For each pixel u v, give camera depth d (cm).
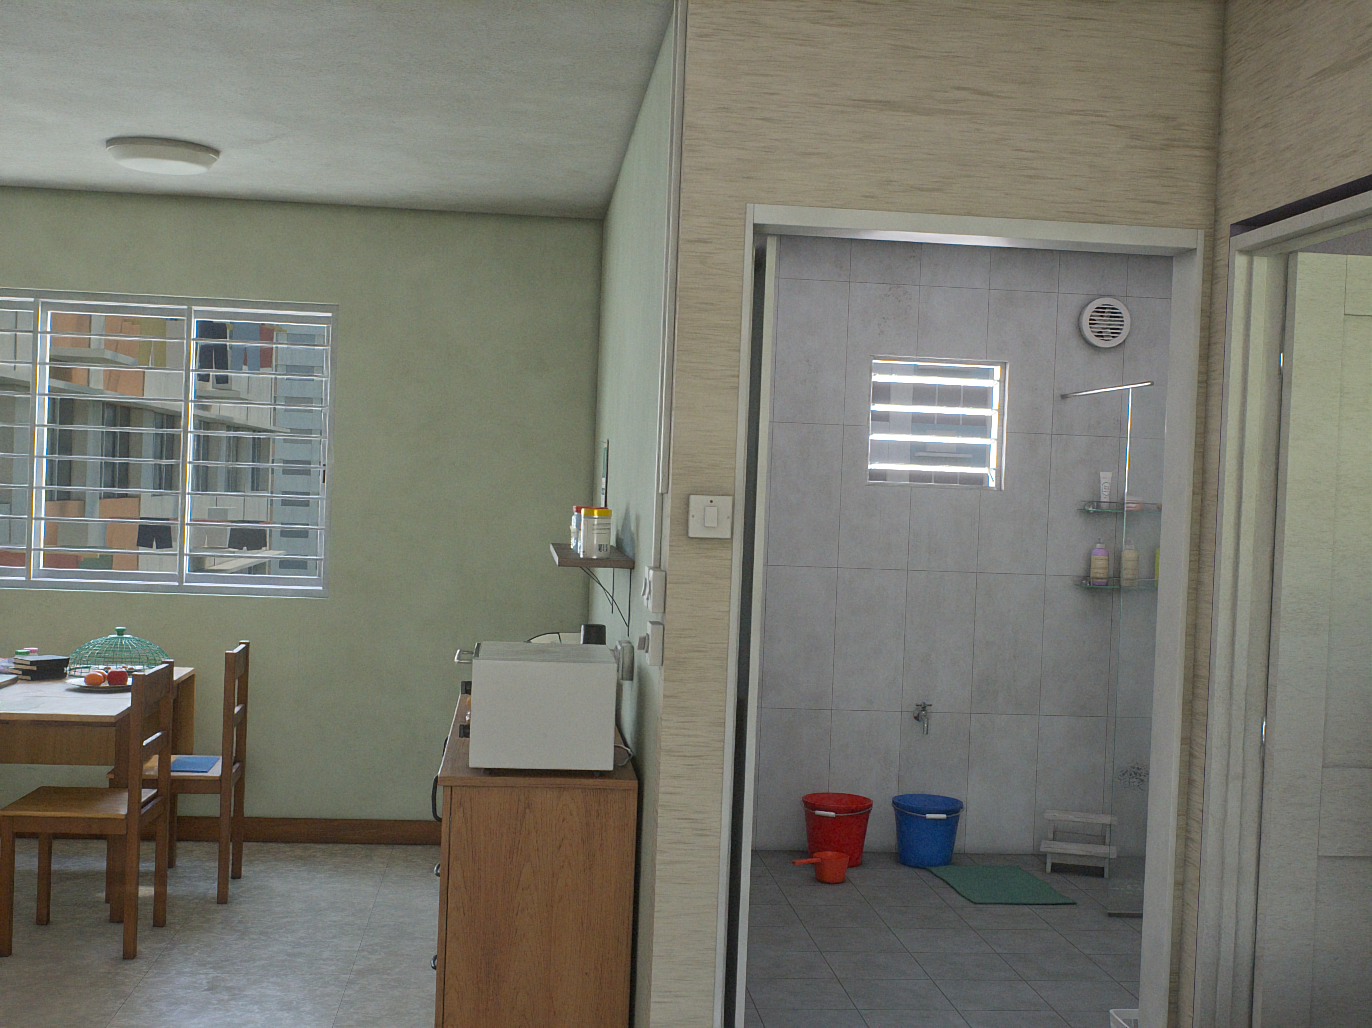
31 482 666.4
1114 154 344.3
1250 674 338.7
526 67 434.2
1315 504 334.6
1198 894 342.2
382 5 381.9
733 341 337.2
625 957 376.6
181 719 632.5
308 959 515.0
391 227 673.4
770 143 336.8
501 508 681.1
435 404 677.2
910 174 340.0
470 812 372.1
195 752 671.0
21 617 662.6
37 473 672.7
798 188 337.7
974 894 629.6
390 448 675.8
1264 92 325.3
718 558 338.0
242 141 547.9
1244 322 336.5
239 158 578.3
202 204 665.5
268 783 674.4
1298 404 333.5
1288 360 334.9
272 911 569.1
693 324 336.2
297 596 678.4
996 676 704.5
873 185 339.3
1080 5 342.7
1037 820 708.1
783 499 693.0
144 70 454.3
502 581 681.9
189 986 483.7
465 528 679.8
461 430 678.5
